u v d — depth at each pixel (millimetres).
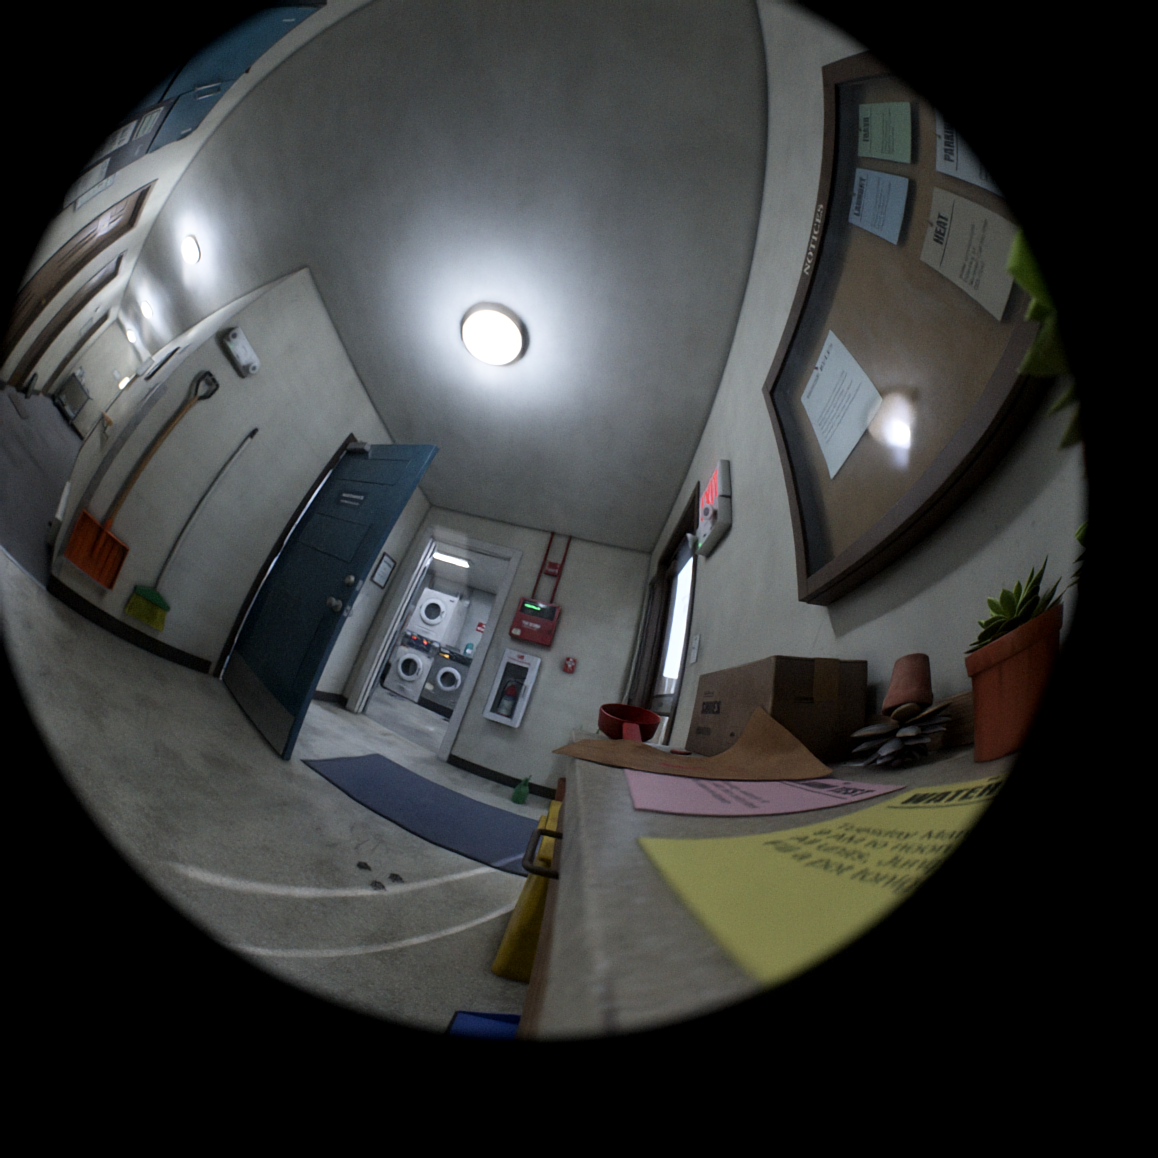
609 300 1352
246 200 1032
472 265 1375
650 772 199
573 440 2200
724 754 269
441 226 1220
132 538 779
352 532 1731
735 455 1150
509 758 2132
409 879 522
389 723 2614
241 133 573
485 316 1545
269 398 1568
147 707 458
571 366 1728
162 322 2227
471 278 1437
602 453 2214
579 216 1062
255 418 1502
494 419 2263
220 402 1241
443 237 1269
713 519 1135
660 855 56
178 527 1073
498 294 1482
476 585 6132
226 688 1207
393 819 916
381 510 1776
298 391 1775
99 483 572
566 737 2210
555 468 2505
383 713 2894
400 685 4496
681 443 1912
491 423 2306
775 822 71
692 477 1911
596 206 1006
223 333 1131
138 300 1879
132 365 3267
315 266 1496
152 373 1193
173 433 987
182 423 1031
